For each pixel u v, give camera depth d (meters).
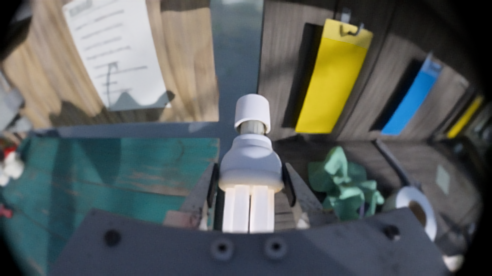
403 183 0.318
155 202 0.306
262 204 0.086
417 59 0.213
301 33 0.225
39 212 0.226
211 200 0.084
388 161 0.374
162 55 0.271
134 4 0.188
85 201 0.282
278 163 0.100
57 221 0.228
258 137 0.109
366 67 0.256
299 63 0.268
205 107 0.372
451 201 0.238
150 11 0.204
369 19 0.184
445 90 0.247
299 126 0.351
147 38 0.240
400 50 0.210
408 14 0.151
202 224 0.066
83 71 0.267
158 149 0.405
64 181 0.308
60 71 0.250
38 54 0.195
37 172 0.310
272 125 0.389
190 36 0.248
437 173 0.321
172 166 0.371
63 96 0.308
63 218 0.238
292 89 0.312
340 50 0.216
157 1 0.193
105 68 0.272
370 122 0.373
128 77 0.298
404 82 0.265
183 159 0.386
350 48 0.210
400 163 0.366
